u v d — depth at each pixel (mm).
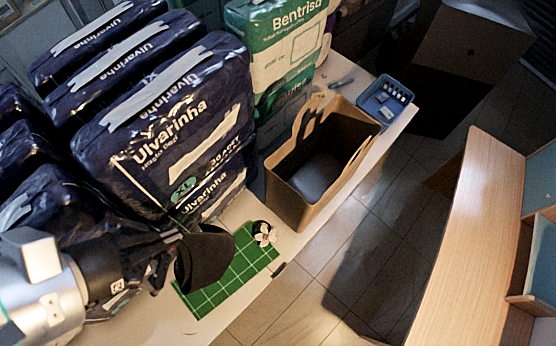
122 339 758
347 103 756
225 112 531
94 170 373
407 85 1596
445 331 908
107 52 460
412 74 1505
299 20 576
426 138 2091
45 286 201
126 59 453
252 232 902
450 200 1885
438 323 921
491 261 1011
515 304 918
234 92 511
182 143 489
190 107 440
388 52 1898
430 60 1378
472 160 1202
